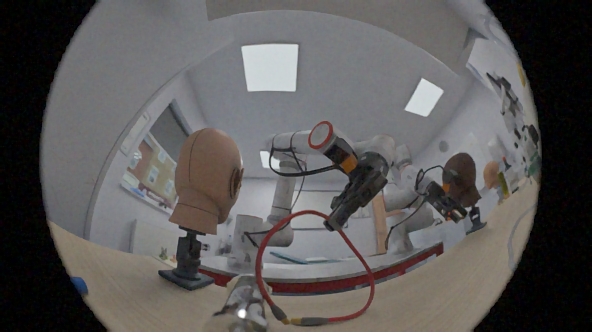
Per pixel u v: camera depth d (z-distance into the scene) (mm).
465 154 284
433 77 1081
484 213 627
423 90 1264
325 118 1971
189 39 340
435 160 1995
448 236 1118
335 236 2826
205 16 356
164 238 964
